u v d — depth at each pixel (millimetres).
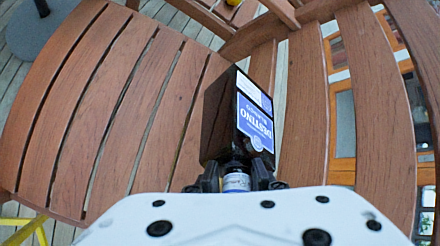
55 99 229
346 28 194
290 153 209
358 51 171
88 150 251
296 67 253
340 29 203
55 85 230
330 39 1542
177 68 367
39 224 327
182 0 434
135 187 283
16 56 419
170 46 366
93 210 235
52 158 213
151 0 822
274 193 55
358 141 145
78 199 225
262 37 338
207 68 408
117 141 281
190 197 57
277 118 1176
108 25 296
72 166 231
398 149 107
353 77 170
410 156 95
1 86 373
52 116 223
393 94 124
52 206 195
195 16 480
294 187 185
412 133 98
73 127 242
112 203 255
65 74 242
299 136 208
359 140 145
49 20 462
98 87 275
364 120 146
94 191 243
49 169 206
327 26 1605
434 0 529
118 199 263
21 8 379
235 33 496
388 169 110
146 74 328
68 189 219
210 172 108
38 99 209
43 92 216
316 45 233
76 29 257
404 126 107
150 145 312
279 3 249
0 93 370
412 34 107
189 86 375
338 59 1524
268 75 299
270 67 303
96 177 250
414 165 89
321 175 165
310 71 228
